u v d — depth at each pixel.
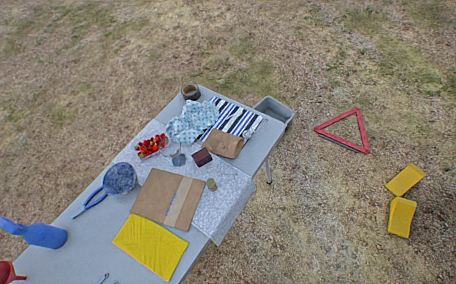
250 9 2.998
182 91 1.286
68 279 0.914
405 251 1.402
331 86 2.144
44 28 3.582
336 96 2.077
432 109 1.864
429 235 1.426
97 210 1.048
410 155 1.699
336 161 1.763
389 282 1.338
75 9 3.759
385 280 1.345
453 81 1.959
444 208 1.489
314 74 2.252
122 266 0.907
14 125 2.535
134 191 1.069
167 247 0.916
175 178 1.062
